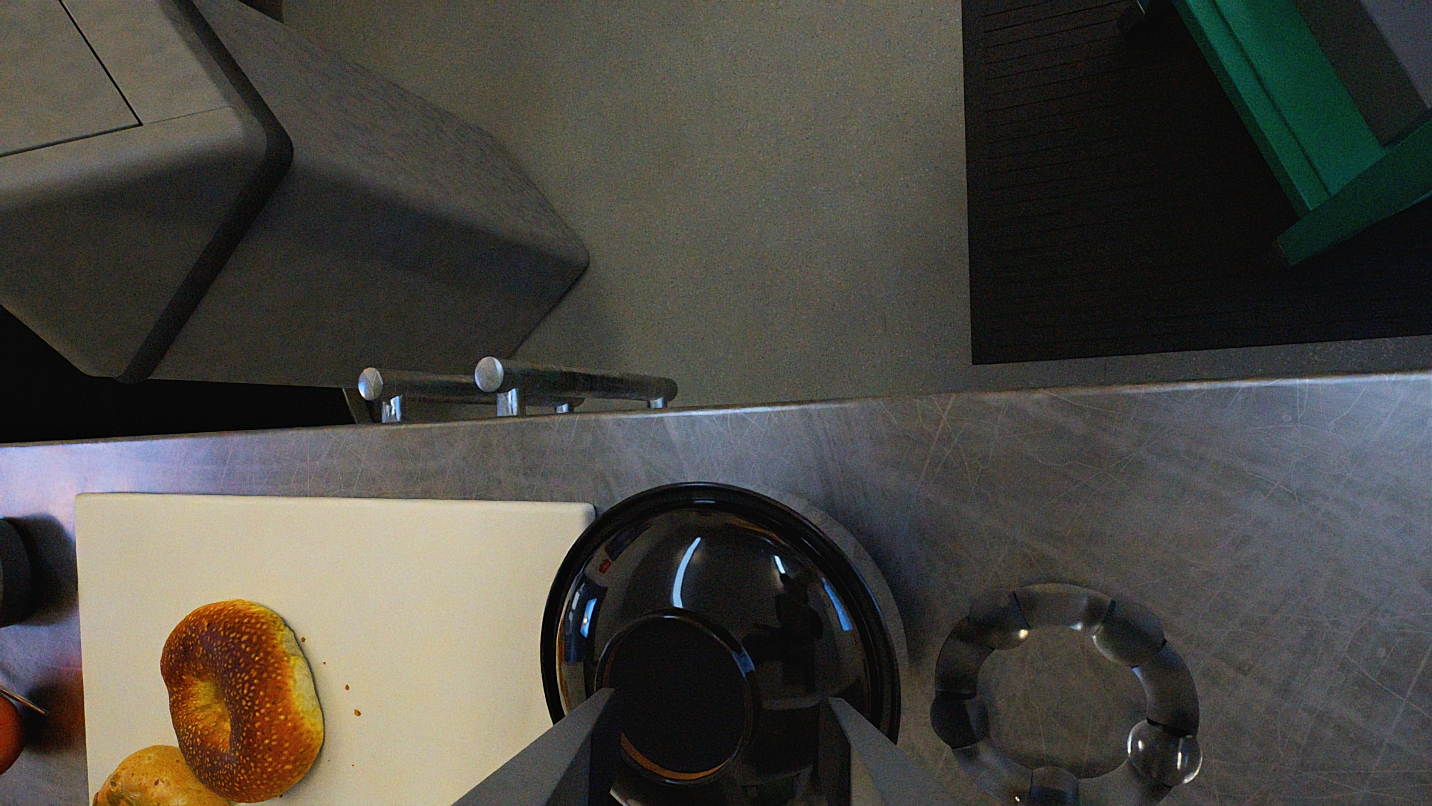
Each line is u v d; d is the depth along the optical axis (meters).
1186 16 0.834
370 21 1.539
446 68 1.470
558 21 1.368
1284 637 0.234
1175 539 0.244
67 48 0.744
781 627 0.210
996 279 1.096
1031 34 1.066
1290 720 0.234
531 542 0.327
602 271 1.354
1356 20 0.691
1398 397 0.221
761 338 1.243
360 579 0.367
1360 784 0.228
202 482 0.427
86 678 0.457
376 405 1.574
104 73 0.742
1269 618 0.235
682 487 0.233
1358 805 0.228
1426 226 0.910
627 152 1.325
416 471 0.366
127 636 0.440
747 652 0.211
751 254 1.244
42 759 0.500
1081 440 0.253
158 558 0.426
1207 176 0.993
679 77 1.281
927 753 0.277
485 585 0.337
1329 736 0.230
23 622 0.502
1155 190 1.017
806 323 1.213
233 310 0.920
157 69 0.761
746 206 1.244
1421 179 0.584
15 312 0.758
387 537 0.359
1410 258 0.915
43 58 0.731
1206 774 0.243
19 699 0.488
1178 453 0.243
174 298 0.851
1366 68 0.711
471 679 0.343
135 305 0.829
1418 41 0.658
